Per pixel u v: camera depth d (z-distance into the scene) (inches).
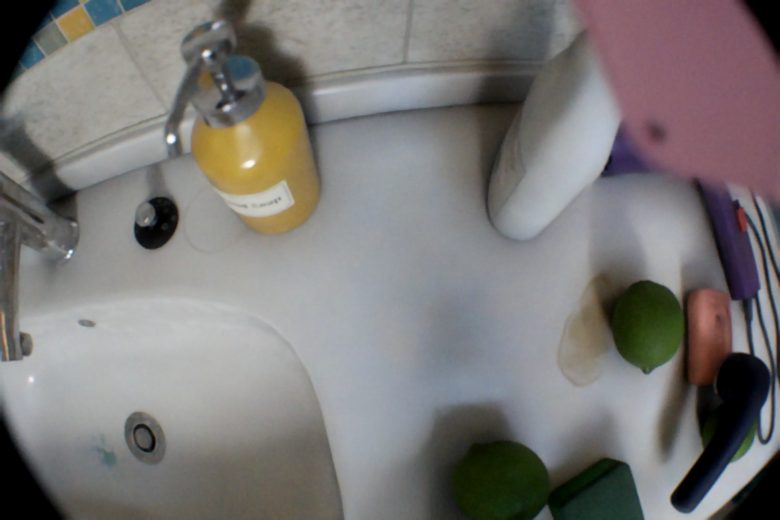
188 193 11.79
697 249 12.36
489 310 11.24
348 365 10.57
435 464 9.86
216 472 13.70
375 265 11.45
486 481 7.88
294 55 10.06
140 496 12.72
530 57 11.85
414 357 10.74
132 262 10.97
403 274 11.42
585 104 6.71
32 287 10.28
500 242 11.88
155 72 8.74
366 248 11.58
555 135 7.52
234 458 13.98
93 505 11.84
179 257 11.14
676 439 10.14
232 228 11.53
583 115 6.87
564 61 7.30
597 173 7.88
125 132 10.38
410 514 9.35
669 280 11.88
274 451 14.13
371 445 9.94
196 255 11.20
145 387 14.48
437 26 10.03
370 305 11.10
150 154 11.38
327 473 12.84
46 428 12.56
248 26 8.48
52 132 8.70
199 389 14.74
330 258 11.43
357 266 11.41
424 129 12.92
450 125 13.04
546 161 7.95
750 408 7.46
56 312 10.28
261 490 13.57
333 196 12.01
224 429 14.34
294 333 10.76
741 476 9.46
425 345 10.85
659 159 2.09
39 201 8.82
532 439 10.16
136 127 10.41
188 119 10.66
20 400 11.77
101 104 8.85
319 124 12.78
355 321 10.94
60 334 12.37
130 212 11.48
